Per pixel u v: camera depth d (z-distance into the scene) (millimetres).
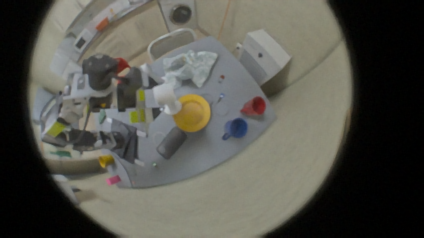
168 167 350
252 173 157
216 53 545
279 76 660
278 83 705
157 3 958
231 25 926
